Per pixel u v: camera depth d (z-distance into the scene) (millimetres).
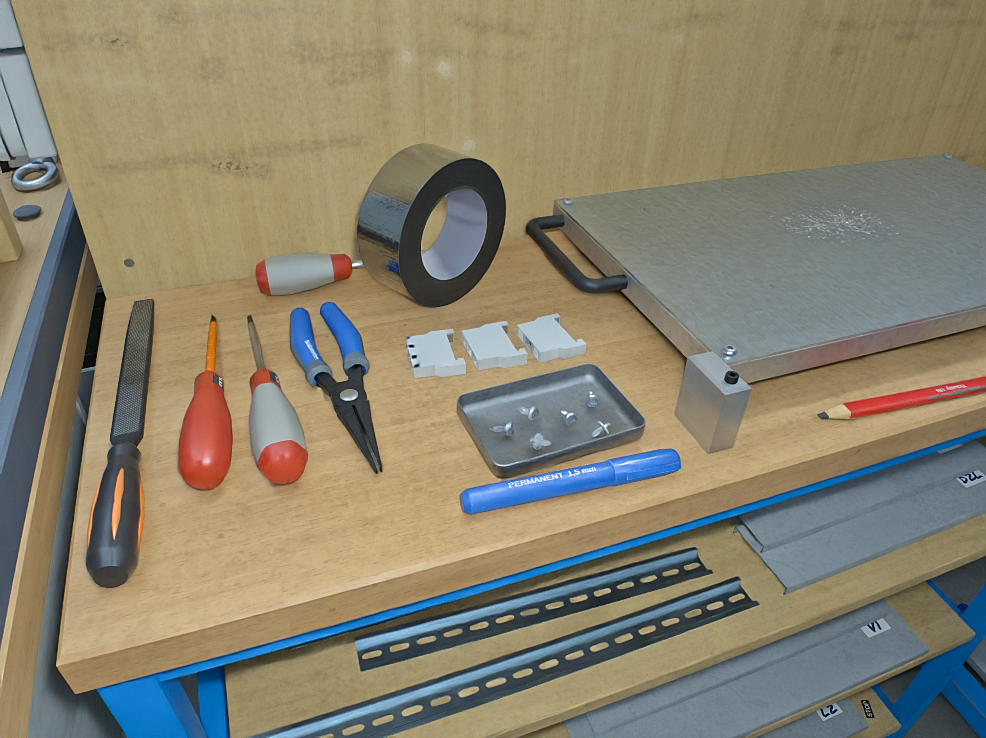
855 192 700
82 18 491
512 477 437
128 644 340
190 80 541
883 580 688
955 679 1071
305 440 460
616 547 463
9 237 636
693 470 445
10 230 641
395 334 561
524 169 689
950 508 752
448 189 536
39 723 466
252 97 565
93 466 435
